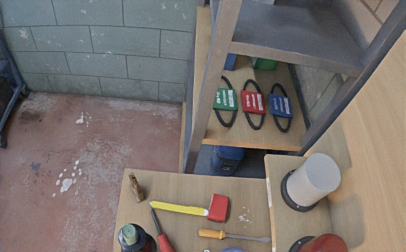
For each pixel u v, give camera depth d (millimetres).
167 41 1515
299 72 988
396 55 300
